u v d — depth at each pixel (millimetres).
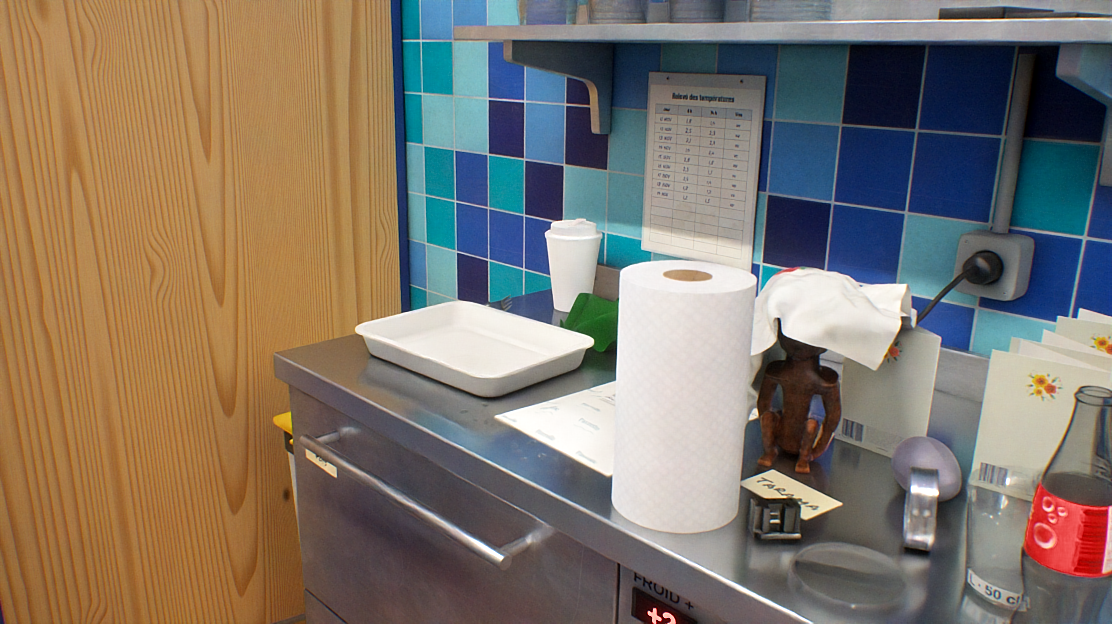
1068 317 1080
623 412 837
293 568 2023
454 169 1883
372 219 1970
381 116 1930
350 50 1846
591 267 1509
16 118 1458
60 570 1663
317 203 1868
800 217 1316
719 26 1039
